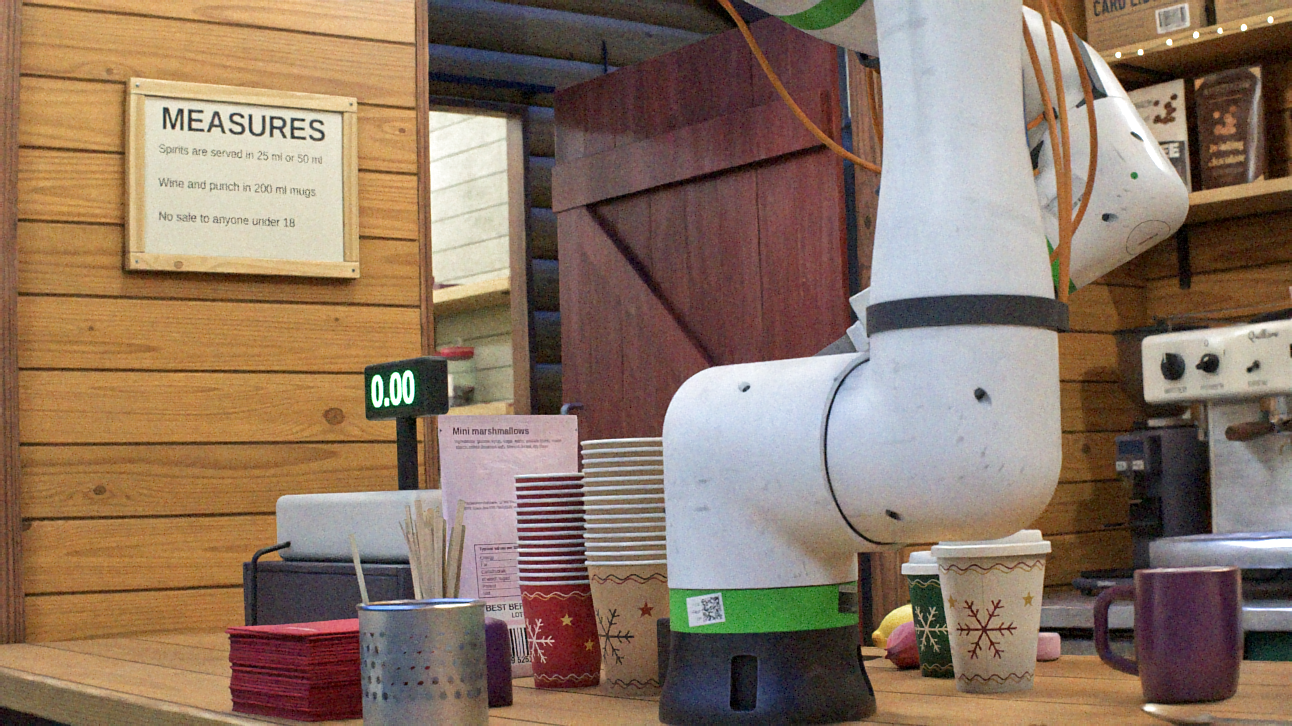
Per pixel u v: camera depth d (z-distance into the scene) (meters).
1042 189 1.601
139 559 2.399
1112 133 1.595
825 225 3.337
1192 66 3.580
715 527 1.305
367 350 2.633
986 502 1.185
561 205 3.988
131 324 2.417
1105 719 1.228
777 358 3.444
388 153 2.676
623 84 3.842
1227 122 3.426
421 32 2.718
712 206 3.601
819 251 3.350
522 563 1.625
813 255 3.363
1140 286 3.705
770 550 1.295
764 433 1.275
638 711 1.415
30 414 2.321
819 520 1.259
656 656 1.521
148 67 2.454
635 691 1.521
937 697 1.419
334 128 2.608
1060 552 3.497
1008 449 1.179
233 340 2.507
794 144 3.376
